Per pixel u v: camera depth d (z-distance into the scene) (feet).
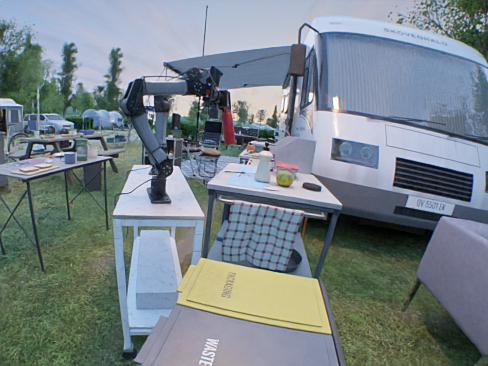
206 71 2.752
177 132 13.798
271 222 2.878
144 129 2.679
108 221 7.947
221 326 1.437
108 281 4.865
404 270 5.853
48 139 10.345
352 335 3.776
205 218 8.936
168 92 2.675
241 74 17.874
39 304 3.876
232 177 3.596
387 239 8.063
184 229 7.889
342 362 1.156
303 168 4.642
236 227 2.979
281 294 1.769
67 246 6.071
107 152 13.608
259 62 14.671
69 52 156.452
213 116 3.228
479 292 2.359
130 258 5.962
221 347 1.276
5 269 4.725
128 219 2.483
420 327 3.738
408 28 6.647
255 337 1.356
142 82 2.412
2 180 9.449
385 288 5.059
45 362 2.851
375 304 4.580
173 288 3.441
